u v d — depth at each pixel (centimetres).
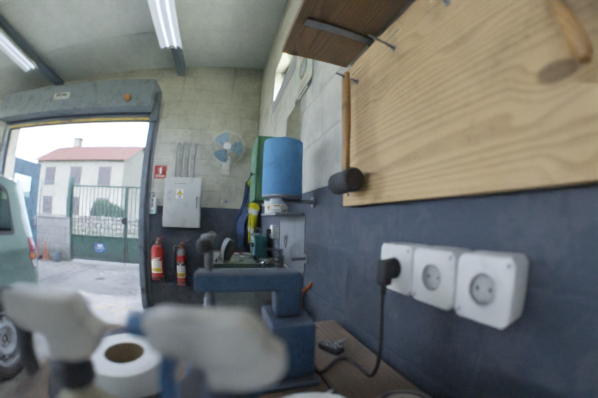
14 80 143.7
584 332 11.9
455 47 27.5
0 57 93.9
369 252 55.8
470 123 27.2
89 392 8.6
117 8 138.1
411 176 39.5
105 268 385.7
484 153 25.4
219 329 10.1
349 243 65.3
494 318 20.5
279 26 209.1
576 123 13.2
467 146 28.0
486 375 22.7
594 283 12.2
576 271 14.5
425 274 32.8
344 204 63.6
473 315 23.4
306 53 60.4
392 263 37.8
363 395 32.5
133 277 361.9
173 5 143.3
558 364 13.6
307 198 101.0
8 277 74.3
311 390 34.5
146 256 252.9
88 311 10.3
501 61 20.7
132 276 367.3
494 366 22.0
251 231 224.9
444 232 34.9
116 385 22.9
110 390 22.3
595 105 10.7
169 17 156.0
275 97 201.6
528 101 18.4
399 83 41.5
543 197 19.3
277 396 32.5
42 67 149.0
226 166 288.2
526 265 20.2
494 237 26.0
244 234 253.2
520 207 22.4
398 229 46.3
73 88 189.0
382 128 47.6
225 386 10.0
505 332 22.0
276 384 34.4
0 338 55.3
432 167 34.7
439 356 31.9
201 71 281.4
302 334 37.3
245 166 299.1
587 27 8.5
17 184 96.2
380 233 52.0
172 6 145.5
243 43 247.3
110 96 209.1
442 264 29.5
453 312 31.2
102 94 205.1
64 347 8.1
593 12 6.9
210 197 283.4
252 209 226.0
